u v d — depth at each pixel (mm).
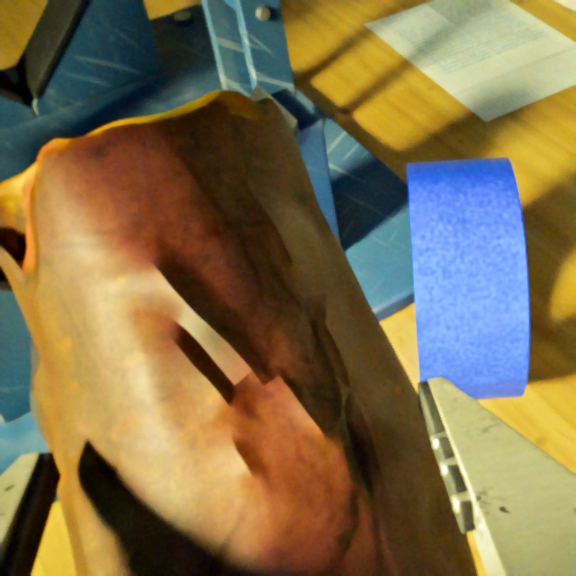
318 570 119
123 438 131
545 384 432
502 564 100
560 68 647
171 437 128
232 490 123
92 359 137
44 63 581
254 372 131
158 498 126
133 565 125
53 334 144
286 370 133
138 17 600
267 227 145
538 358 445
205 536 122
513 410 421
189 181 142
